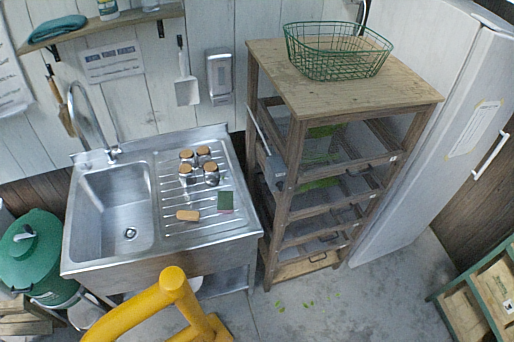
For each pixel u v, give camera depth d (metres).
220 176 1.255
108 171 1.261
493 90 0.819
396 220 1.429
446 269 1.891
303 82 0.789
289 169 0.857
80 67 0.945
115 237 1.315
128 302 0.725
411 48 0.965
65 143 1.166
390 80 0.848
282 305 1.726
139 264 0.986
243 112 1.402
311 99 0.731
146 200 1.478
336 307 1.721
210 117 1.360
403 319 1.650
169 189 1.189
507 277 1.095
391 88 0.811
